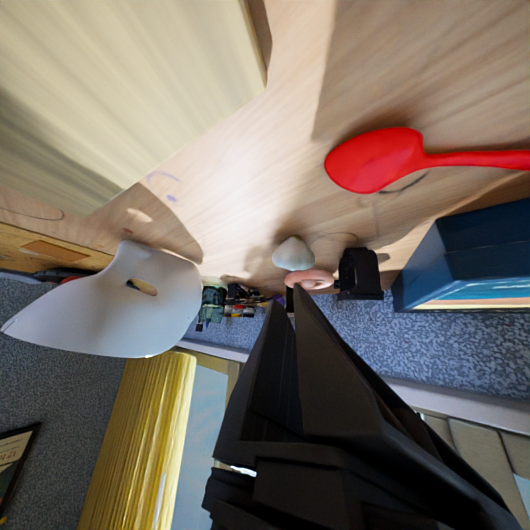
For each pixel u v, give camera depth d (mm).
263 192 115
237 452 52
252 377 73
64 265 306
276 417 68
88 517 780
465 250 115
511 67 56
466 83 60
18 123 73
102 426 1031
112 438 865
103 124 72
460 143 80
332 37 52
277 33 52
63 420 910
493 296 147
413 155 76
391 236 161
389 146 73
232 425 63
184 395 636
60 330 129
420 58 56
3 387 778
